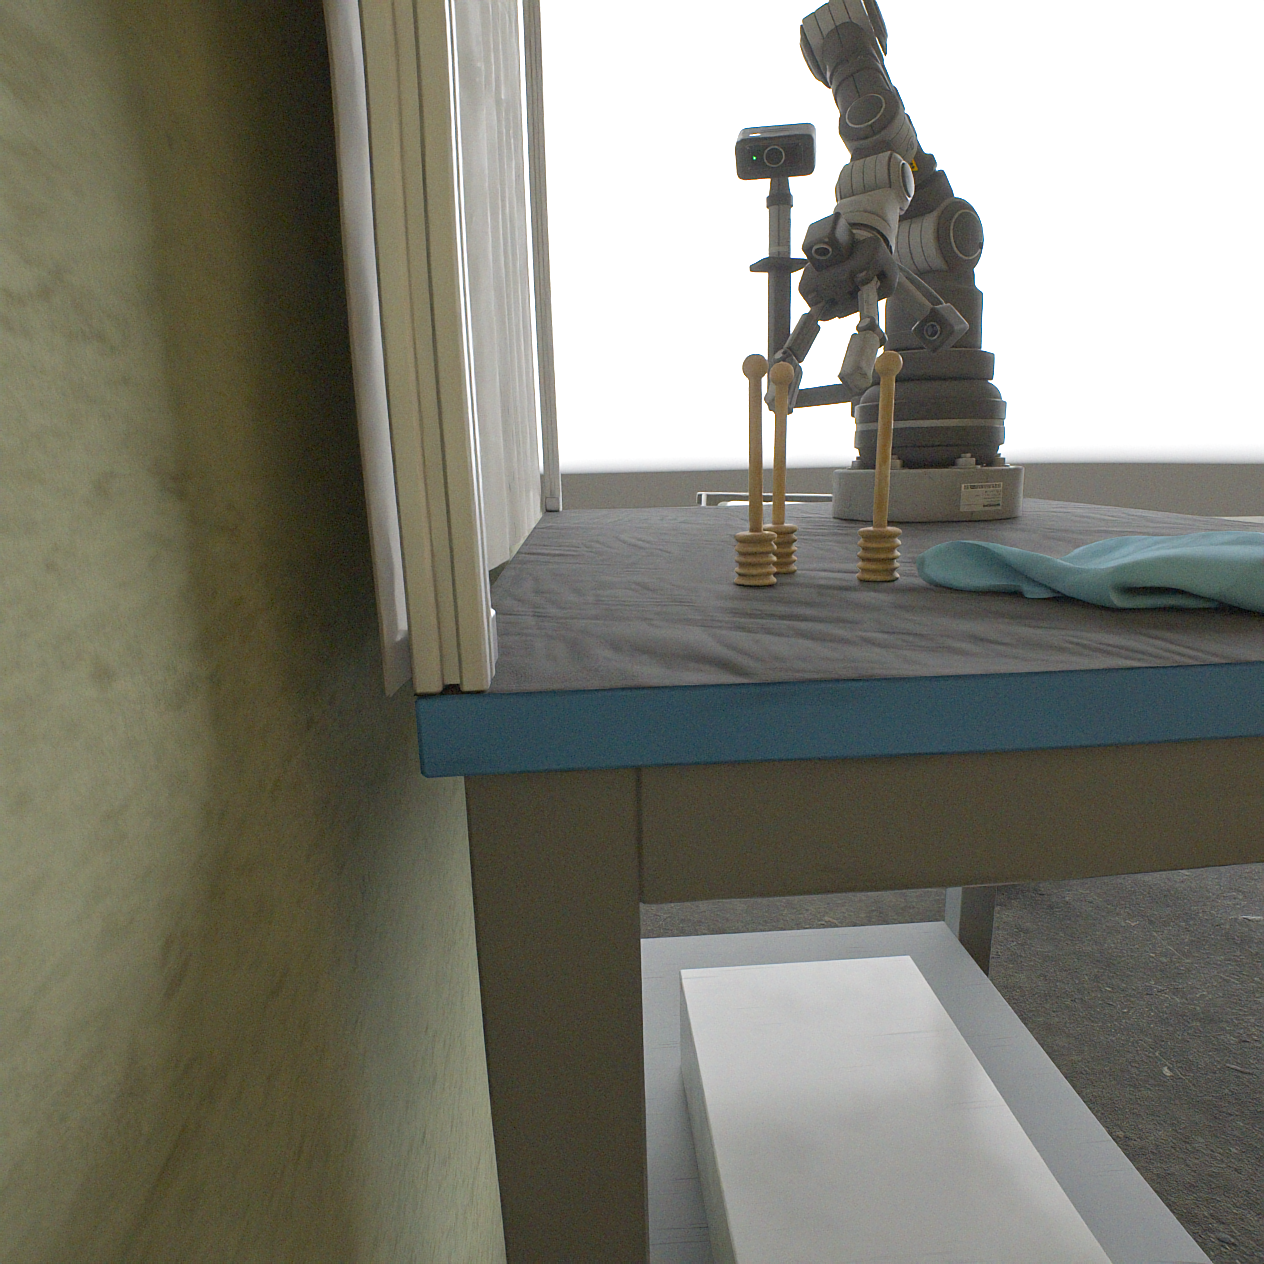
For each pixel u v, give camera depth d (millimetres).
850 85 592
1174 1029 1322
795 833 260
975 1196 629
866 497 772
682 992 906
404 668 247
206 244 201
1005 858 267
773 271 1072
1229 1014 1354
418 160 207
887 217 547
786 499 2551
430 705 233
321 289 297
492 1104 275
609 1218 289
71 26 156
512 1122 277
